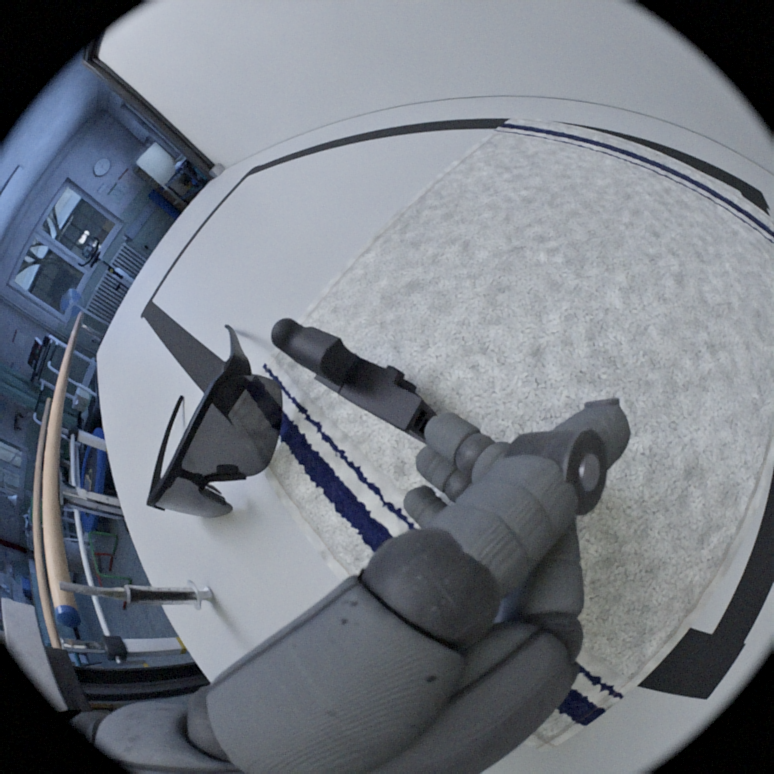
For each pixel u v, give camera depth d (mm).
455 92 306
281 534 176
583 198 165
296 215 320
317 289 243
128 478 300
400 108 368
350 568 147
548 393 138
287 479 183
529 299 159
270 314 260
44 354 2416
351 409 181
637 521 99
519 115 242
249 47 270
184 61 284
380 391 140
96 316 3149
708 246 111
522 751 67
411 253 208
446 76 281
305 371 208
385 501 153
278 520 180
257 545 180
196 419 147
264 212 374
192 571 198
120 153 2286
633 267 136
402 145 296
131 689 276
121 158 2352
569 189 173
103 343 688
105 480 2050
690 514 86
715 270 106
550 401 136
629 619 81
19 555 1983
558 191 176
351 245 248
